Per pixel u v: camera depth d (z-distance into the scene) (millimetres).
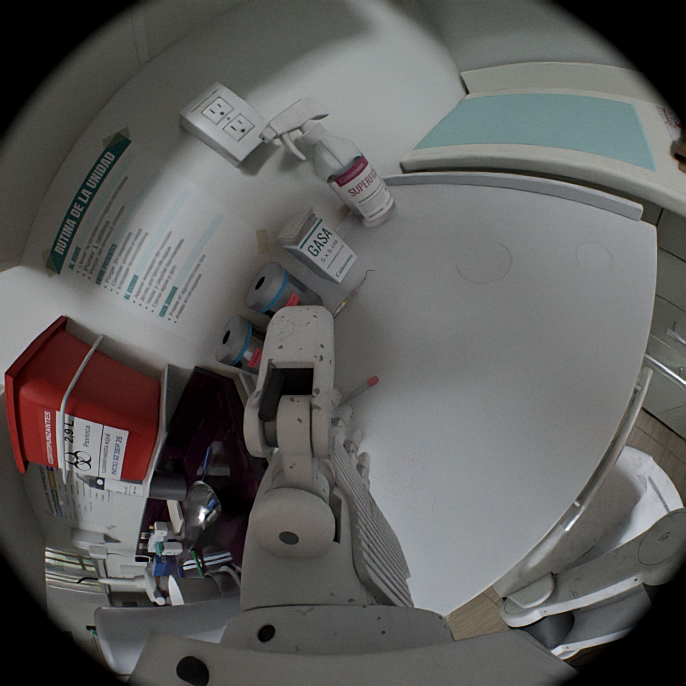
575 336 129
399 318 247
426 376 204
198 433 352
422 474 170
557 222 160
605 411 96
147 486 206
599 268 123
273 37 139
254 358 299
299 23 132
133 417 195
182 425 342
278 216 325
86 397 150
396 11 149
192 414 347
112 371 212
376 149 350
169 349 311
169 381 330
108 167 139
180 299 292
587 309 126
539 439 124
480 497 134
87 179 127
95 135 100
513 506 116
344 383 260
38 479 156
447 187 278
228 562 190
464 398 175
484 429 155
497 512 121
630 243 99
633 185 90
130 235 206
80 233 154
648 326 82
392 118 326
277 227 333
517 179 187
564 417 117
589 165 128
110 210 171
